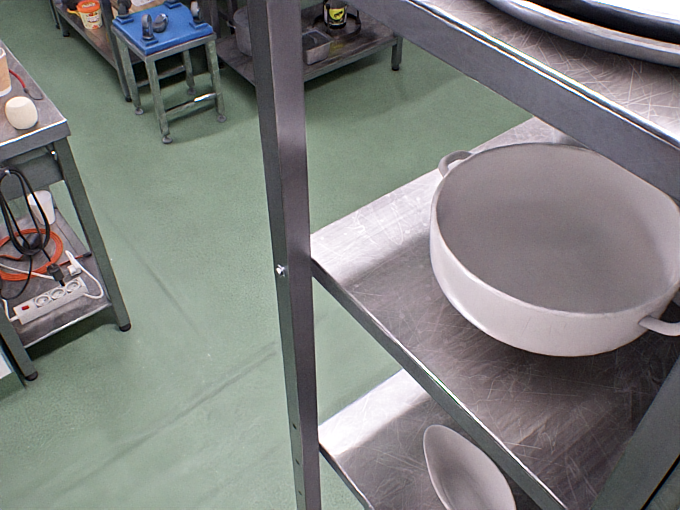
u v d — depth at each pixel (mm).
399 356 655
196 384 2322
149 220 2894
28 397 2291
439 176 818
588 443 573
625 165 348
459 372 622
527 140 867
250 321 2510
